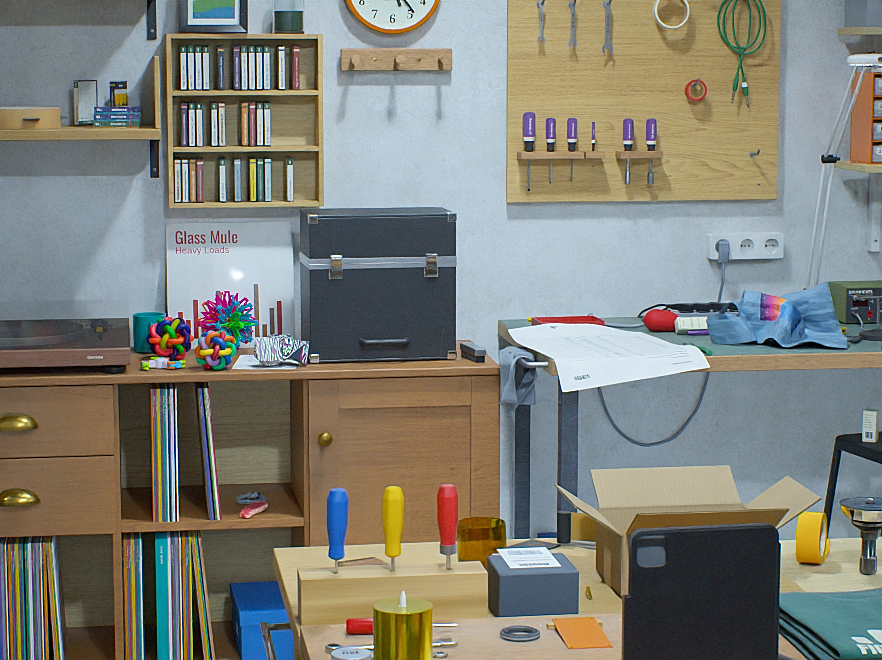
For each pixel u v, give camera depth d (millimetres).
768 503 3269
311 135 5124
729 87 5246
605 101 5202
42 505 4703
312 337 4829
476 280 5245
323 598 2987
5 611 4754
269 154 5115
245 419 5175
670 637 2453
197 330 5084
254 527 4809
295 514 4859
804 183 5343
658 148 5240
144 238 5102
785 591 3183
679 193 5264
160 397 4743
